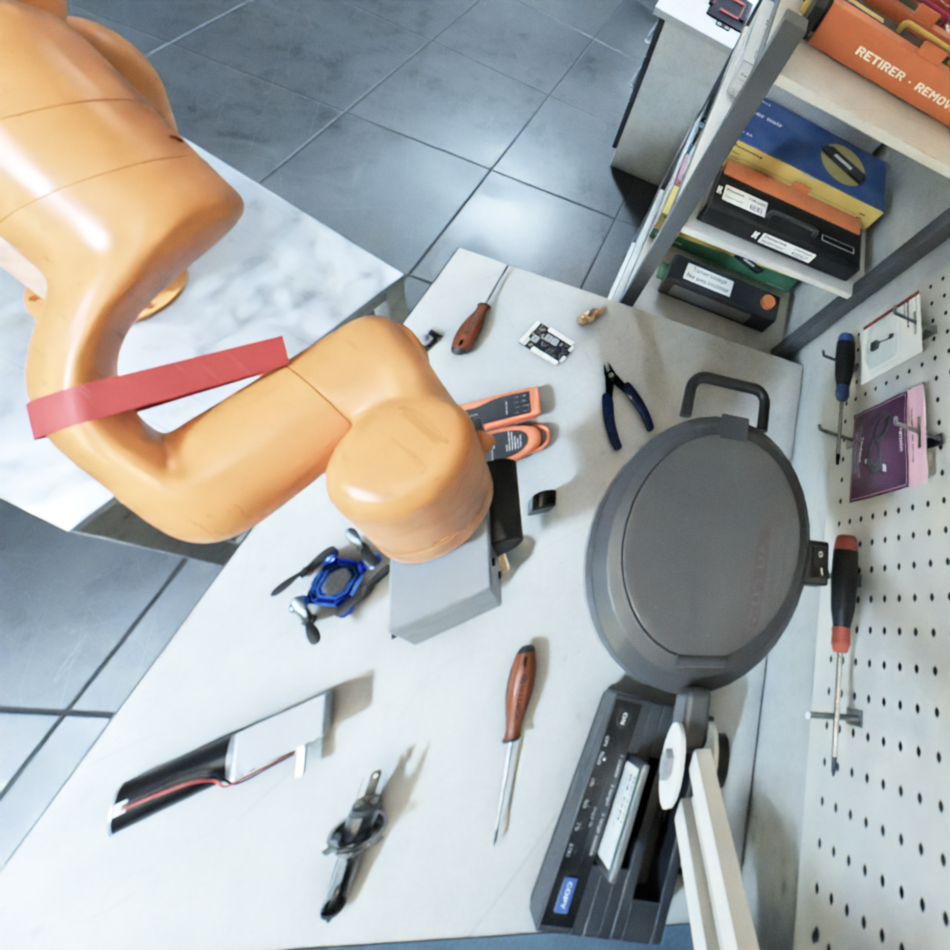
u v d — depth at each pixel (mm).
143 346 645
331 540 547
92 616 930
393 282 821
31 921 372
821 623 595
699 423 398
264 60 1607
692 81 1712
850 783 468
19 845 384
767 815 570
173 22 1535
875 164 922
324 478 569
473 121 1857
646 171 2062
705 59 1644
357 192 1535
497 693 547
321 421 315
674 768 274
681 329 884
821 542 398
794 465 848
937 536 499
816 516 730
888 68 606
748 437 408
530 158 1892
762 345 1060
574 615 612
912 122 624
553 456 689
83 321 264
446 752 508
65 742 854
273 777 453
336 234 816
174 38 1513
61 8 350
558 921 447
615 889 472
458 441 327
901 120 612
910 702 448
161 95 507
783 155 805
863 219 878
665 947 509
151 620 958
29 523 949
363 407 328
